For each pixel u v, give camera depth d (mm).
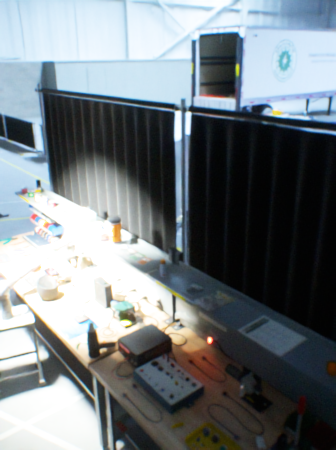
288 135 2205
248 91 15667
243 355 2652
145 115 3154
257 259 2618
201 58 17022
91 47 21529
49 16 19854
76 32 20854
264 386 2584
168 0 23507
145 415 2385
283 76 16615
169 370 2632
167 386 2505
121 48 22560
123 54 22733
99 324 3197
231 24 26701
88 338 2792
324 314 2324
